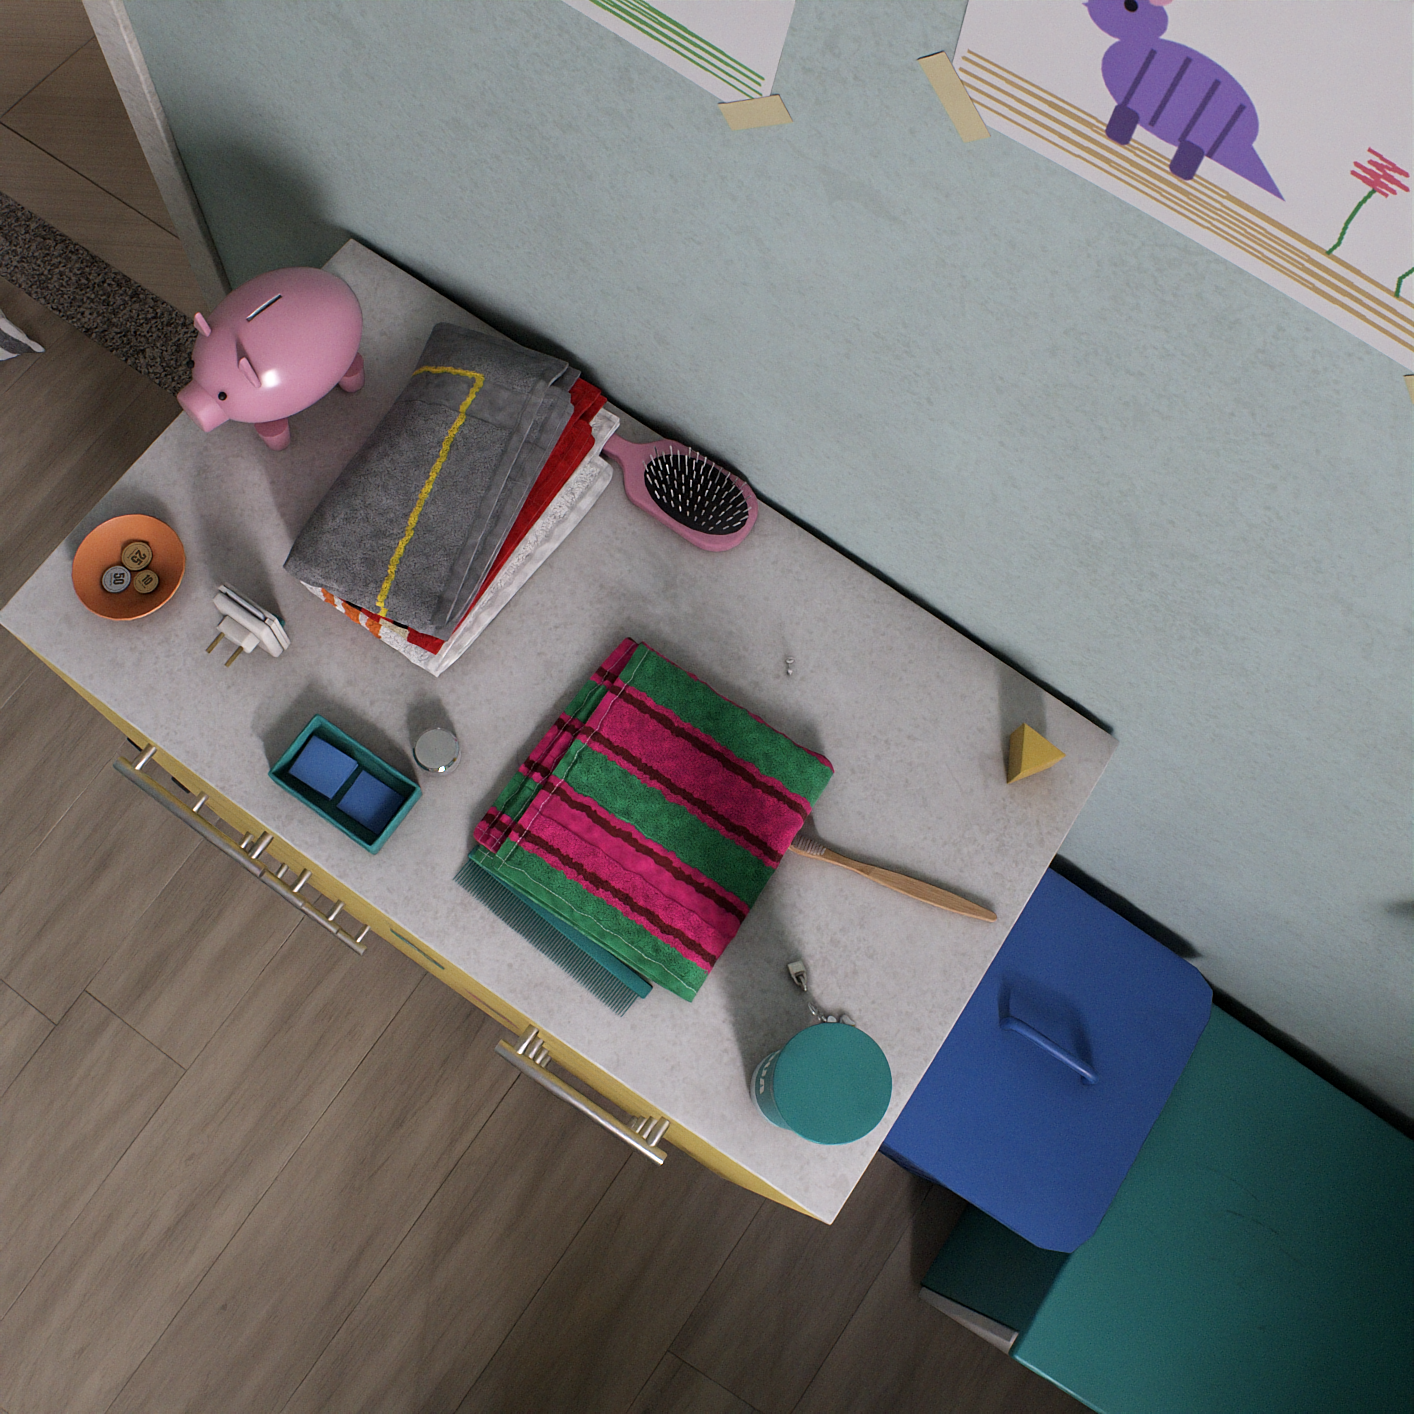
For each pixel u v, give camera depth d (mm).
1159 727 1016
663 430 1100
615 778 978
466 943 945
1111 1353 1244
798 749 999
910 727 1035
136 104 1132
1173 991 1303
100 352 1925
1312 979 1228
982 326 756
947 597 1049
